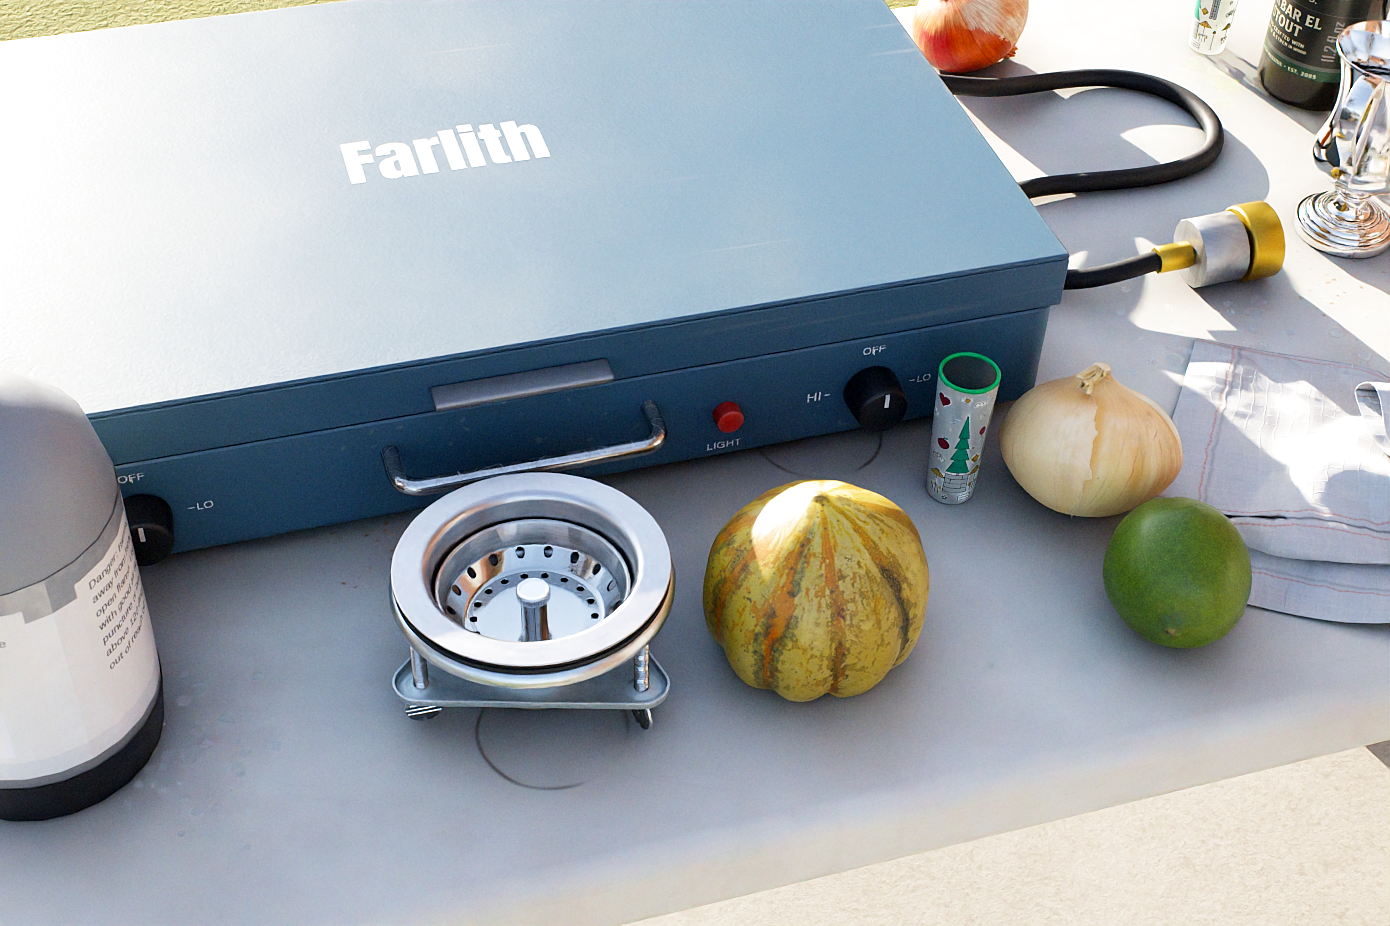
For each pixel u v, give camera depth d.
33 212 0.897
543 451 0.887
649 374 0.877
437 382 0.841
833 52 1.028
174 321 0.843
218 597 0.859
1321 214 1.084
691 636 0.853
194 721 0.807
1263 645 0.862
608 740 0.808
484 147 0.950
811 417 0.925
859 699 0.830
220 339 0.835
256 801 0.779
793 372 0.902
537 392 0.843
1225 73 1.218
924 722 0.822
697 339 0.870
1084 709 0.831
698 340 0.870
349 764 0.794
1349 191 1.055
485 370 0.845
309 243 0.888
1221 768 0.845
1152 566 0.824
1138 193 1.117
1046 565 0.893
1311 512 0.900
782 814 0.785
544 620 0.808
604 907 0.773
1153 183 1.119
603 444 0.896
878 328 0.899
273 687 0.822
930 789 0.798
